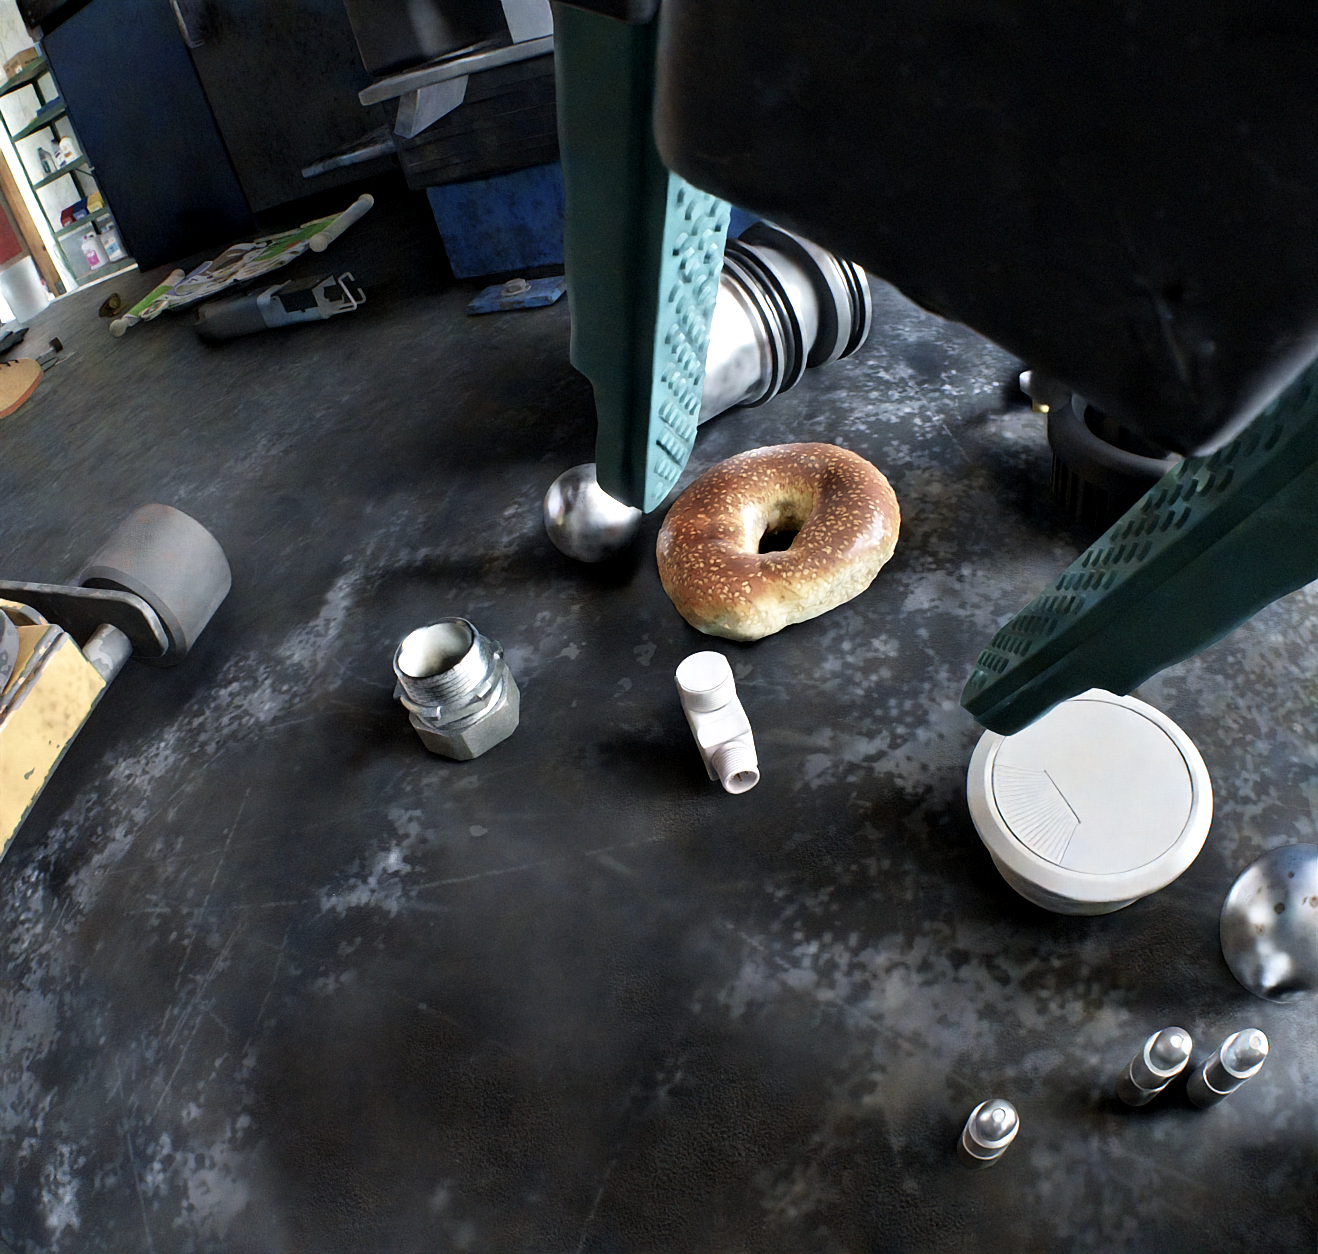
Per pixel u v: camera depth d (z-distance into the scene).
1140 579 0.088
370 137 0.683
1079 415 0.331
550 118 0.532
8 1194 0.202
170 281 1.106
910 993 0.216
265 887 0.288
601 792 0.290
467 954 0.254
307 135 1.148
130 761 0.355
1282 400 0.064
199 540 0.390
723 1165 0.192
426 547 0.422
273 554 0.456
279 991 0.254
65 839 0.326
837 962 0.228
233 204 1.274
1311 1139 0.150
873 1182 0.180
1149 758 0.220
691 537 0.340
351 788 0.315
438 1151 0.207
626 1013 0.230
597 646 0.343
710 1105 0.205
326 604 0.407
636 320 0.105
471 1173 0.201
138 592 0.358
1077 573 0.110
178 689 0.386
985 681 0.134
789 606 0.317
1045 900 0.219
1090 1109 0.178
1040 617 0.120
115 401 0.791
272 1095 0.226
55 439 0.768
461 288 0.720
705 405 0.402
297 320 0.766
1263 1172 0.150
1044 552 0.326
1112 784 0.218
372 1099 0.222
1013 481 0.363
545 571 0.386
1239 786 0.230
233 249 1.146
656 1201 0.188
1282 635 0.266
